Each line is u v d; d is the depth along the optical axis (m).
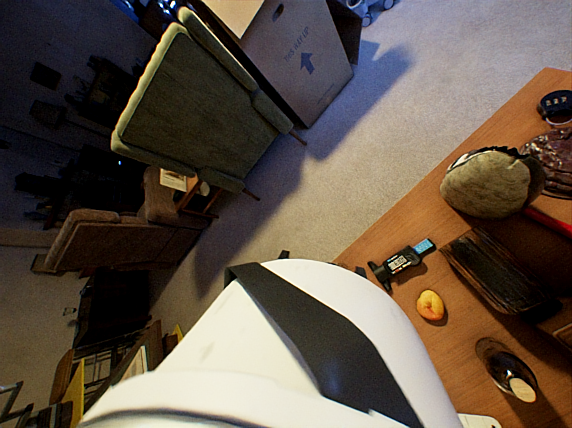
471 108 0.985
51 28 2.883
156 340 0.753
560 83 0.288
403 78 1.245
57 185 2.718
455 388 0.269
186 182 1.728
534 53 0.898
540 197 0.270
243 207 1.851
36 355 1.864
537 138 0.280
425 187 0.354
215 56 0.924
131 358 0.829
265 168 1.813
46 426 1.145
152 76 0.849
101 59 3.271
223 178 1.427
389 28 1.412
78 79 3.191
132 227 1.554
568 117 0.274
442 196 0.327
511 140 0.303
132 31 3.292
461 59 1.074
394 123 1.201
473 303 0.280
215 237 1.988
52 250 1.360
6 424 1.538
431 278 0.315
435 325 0.297
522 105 0.306
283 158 1.706
